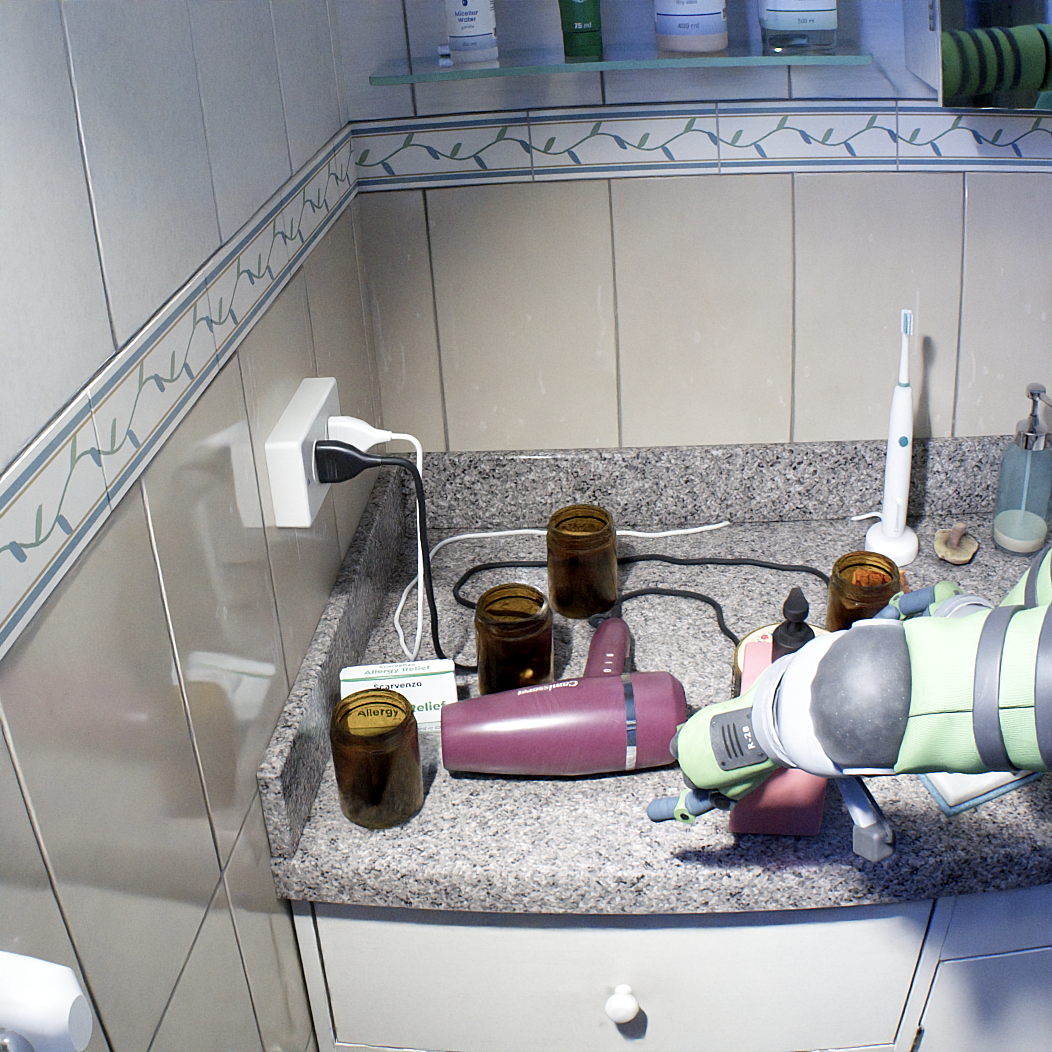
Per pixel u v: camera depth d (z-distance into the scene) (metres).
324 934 0.993
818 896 0.831
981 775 0.834
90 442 0.658
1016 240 1.123
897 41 1.088
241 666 0.894
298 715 0.977
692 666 1.090
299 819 0.960
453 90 1.232
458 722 0.974
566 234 1.259
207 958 0.799
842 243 1.183
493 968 0.963
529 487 1.356
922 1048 0.897
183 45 0.806
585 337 1.296
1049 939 0.821
